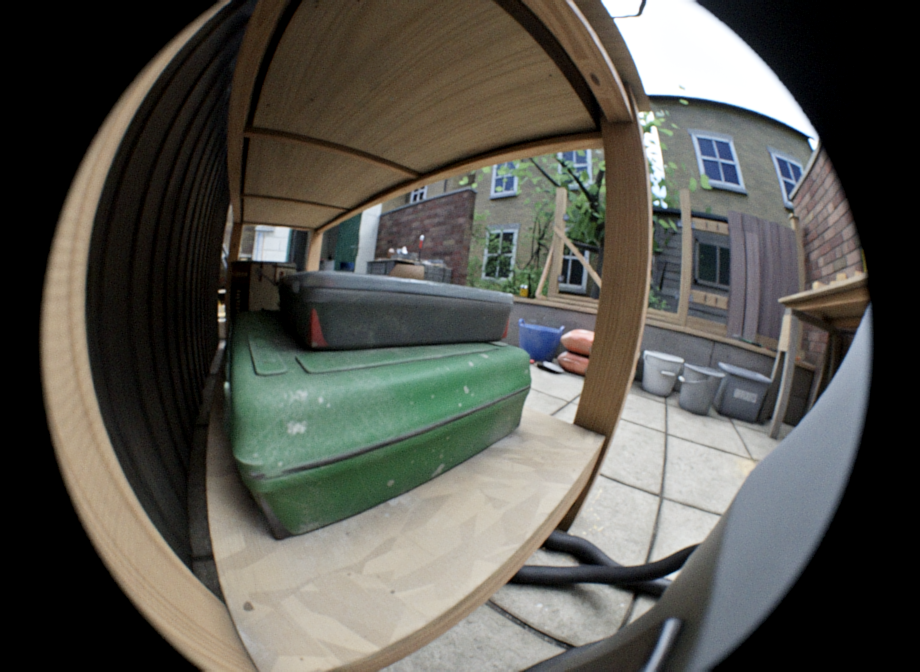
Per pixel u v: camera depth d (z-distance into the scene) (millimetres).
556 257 2116
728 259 1965
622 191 288
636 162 260
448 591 110
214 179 446
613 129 269
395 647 70
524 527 171
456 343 290
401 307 225
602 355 339
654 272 2811
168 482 167
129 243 102
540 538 203
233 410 105
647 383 1274
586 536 353
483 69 224
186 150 171
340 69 206
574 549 309
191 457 335
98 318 60
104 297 65
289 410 118
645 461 589
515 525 173
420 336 251
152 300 195
